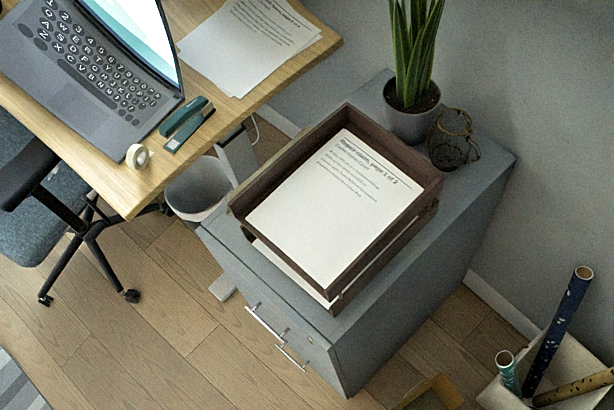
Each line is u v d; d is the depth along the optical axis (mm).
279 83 988
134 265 1695
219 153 1165
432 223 986
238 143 1148
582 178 938
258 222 876
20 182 1023
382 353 1465
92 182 948
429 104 914
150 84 972
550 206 1086
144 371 1640
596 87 732
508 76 846
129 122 957
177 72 918
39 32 976
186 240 1711
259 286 963
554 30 711
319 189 887
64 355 1643
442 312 1688
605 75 706
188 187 1572
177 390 1632
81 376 1633
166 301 1677
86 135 951
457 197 995
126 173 951
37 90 961
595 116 780
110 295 1677
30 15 979
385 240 855
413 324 1530
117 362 1643
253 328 1668
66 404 1618
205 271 1695
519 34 755
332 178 891
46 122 966
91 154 958
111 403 1622
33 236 1212
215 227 976
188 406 1625
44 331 1655
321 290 862
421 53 771
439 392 1601
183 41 1001
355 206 883
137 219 1722
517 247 1319
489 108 962
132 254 1701
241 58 996
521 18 734
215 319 1670
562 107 818
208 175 1564
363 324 1017
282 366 1651
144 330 1660
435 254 1075
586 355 1343
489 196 1074
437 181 847
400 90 884
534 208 1135
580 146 868
